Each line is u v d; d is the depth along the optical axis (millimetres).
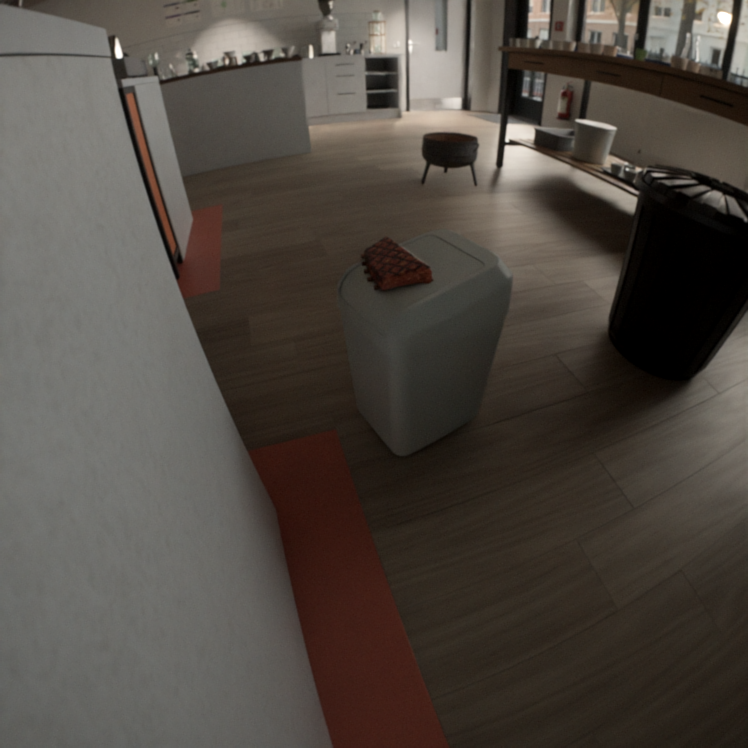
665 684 532
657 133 2939
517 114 5284
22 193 145
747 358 1182
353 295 759
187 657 209
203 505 359
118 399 233
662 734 463
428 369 760
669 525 778
